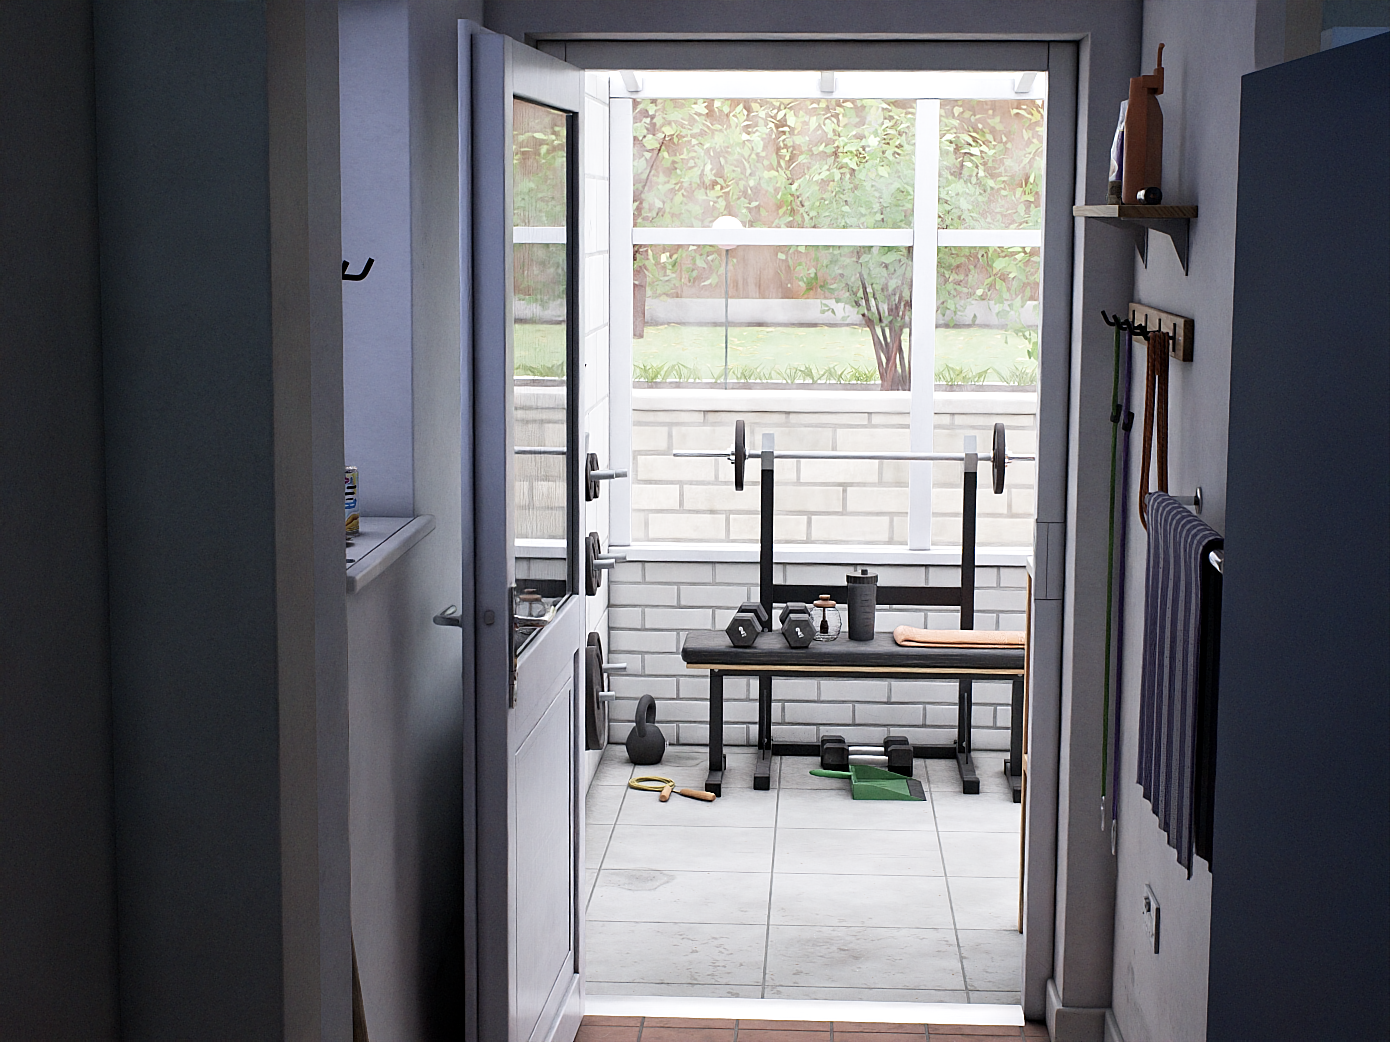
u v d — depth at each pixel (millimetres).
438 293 4116
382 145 3825
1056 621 4895
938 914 5767
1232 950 1849
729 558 7459
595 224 6938
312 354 2361
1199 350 3803
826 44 4764
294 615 2296
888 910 5797
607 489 7453
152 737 2243
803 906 5826
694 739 7559
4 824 1947
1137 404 4538
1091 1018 4803
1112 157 4281
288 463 2261
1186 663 3270
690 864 6194
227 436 2200
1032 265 15836
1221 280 3603
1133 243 4606
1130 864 4552
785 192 9813
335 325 2471
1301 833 1606
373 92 3814
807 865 6191
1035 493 4899
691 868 6156
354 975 3116
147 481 2210
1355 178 1473
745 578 7480
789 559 7449
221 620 2224
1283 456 1679
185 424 2201
